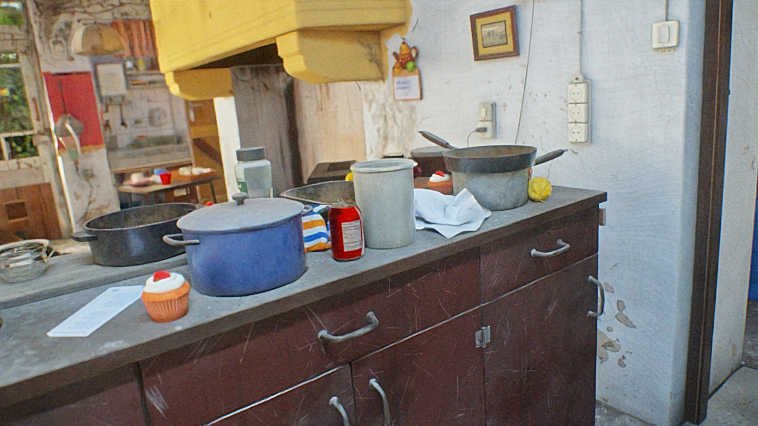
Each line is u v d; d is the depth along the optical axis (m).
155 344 0.749
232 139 4.489
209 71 4.146
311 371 0.942
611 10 1.590
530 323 1.322
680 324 1.642
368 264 0.987
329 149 4.233
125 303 0.887
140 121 5.598
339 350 0.974
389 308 1.034
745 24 1.659
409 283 1.057
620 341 1.785
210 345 0.822
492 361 1.250
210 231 0.842
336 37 2.401
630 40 1.561
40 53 4.657
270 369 0.892
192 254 0.885
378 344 1.029
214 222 0.860
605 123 1.682
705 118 1.527
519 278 1.270
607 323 1.814
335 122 4.076
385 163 1.147
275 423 0.911
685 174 1.526
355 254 1.004
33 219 5.057
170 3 3.598
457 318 1.156
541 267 1.319
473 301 1.180
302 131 4.555
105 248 1.028
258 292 0.880
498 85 2.013
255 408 0.884
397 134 2.586
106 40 3.852
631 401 1.793
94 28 3.842
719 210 1.578
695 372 1.695
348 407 1.004
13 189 4.926
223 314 0.809
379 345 1.031
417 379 1.106
